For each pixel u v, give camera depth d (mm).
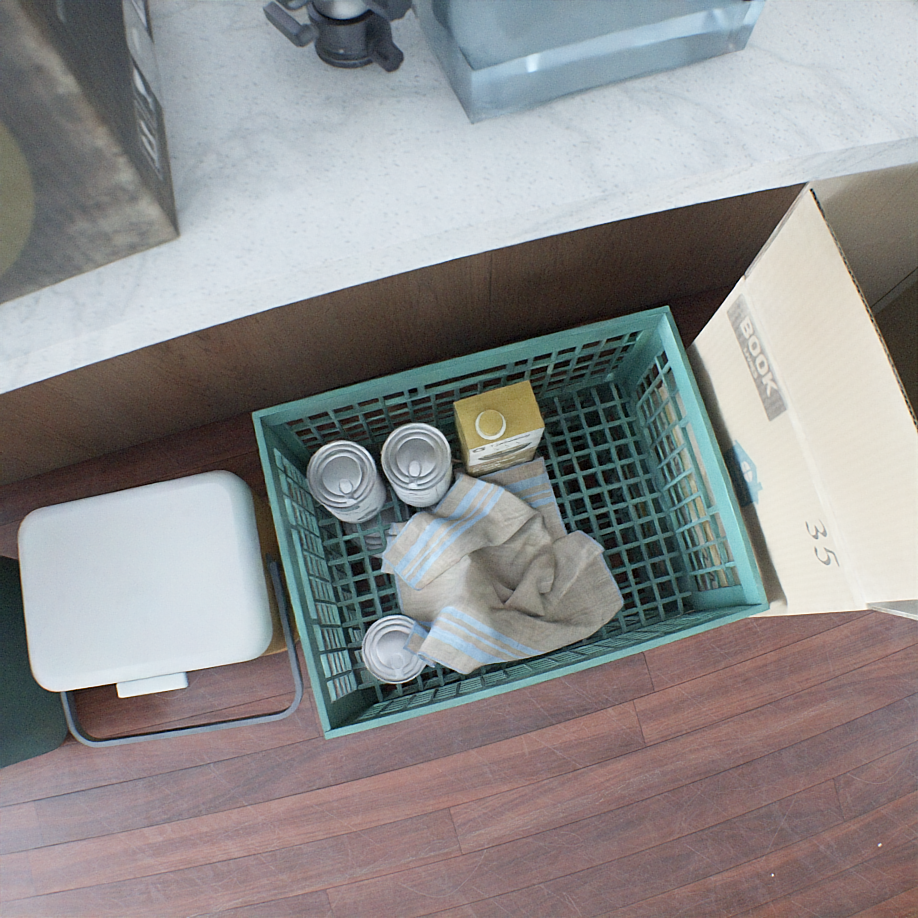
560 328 1308
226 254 341
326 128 357
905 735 1148
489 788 1140
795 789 1132
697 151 353
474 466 908
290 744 1155
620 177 350
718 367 755
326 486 877
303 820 1128
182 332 362
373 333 1114
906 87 366
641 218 982
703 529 867
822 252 499
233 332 975
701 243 1113
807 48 370
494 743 1156
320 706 711
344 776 1144
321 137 355
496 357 799
